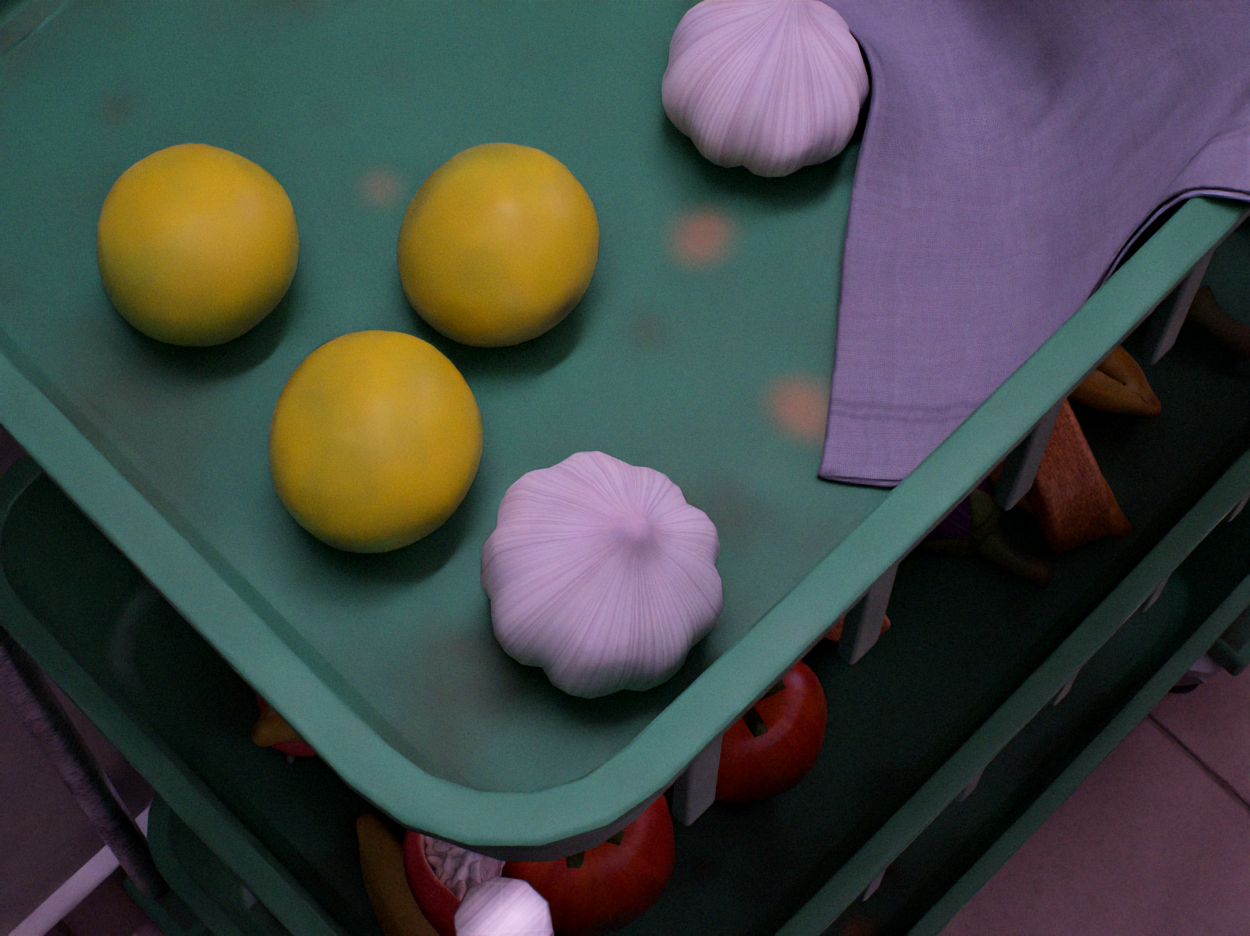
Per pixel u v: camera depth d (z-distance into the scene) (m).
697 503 0.535
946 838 1.157
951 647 0.858
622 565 0.485
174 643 0.858
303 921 0.723
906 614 0.863
